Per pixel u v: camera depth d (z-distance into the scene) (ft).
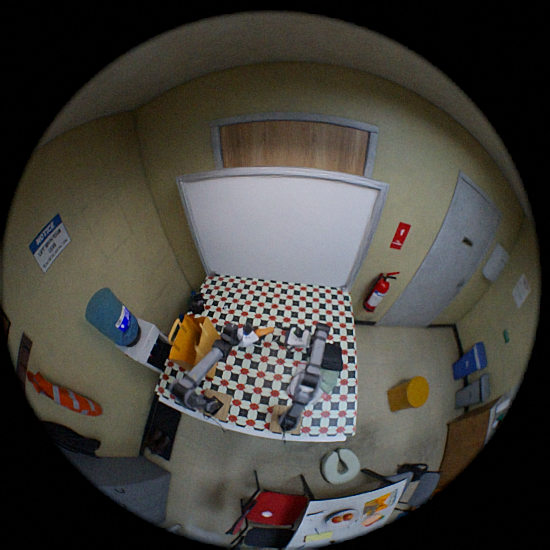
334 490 1.992
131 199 3.107
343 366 2.894
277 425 2.165
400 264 4.029
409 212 2.909
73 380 1.336
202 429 3.890
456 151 1.188
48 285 1.098
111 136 1.570
